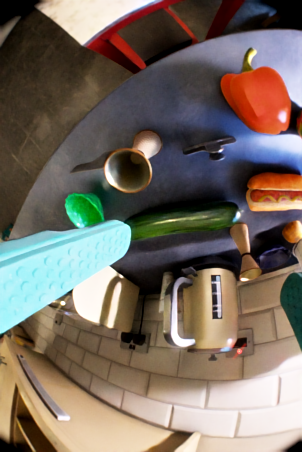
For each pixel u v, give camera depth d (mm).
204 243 346
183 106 154
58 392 296
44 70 509
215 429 143
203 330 269
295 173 175
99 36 102
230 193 240
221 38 65
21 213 372
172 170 230
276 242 302
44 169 251
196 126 172
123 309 466
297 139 134
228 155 193
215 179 227
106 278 453
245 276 239
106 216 329
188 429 174
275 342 259
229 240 325
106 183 265
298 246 277
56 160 235
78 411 219
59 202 316
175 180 243
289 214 237
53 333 821
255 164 191
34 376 309
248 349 291
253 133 157
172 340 254
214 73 110
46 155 1115
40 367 457
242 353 293
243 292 426
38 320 1076
